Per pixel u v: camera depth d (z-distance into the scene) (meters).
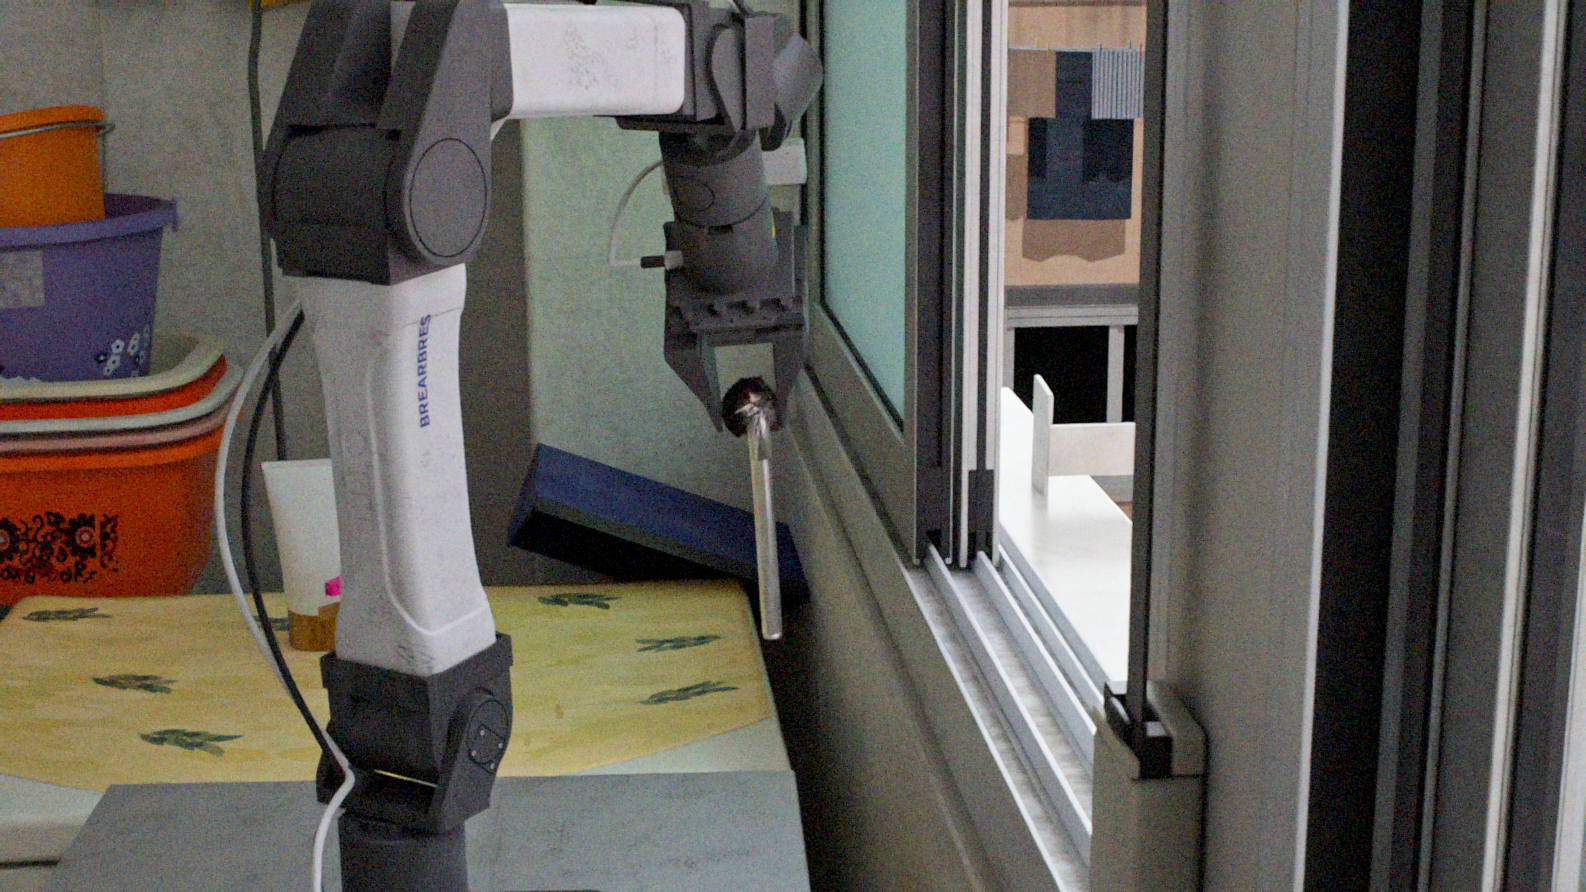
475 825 1.236
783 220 1.332
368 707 1.062
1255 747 0.622
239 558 2.237
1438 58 0.554
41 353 1.901
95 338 1.929
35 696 1.560
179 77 2.121
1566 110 0.502
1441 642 0.567
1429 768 0.575
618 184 1.955
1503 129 0.524
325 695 1.561
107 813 1.253
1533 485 0.526
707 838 1.217
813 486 1.796
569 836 1.220
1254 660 0.621
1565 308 0.513
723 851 1.199
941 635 1.231
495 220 2.182
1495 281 0.532
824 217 1.891
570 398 1.996
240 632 1.701
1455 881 0.567
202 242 2.160
